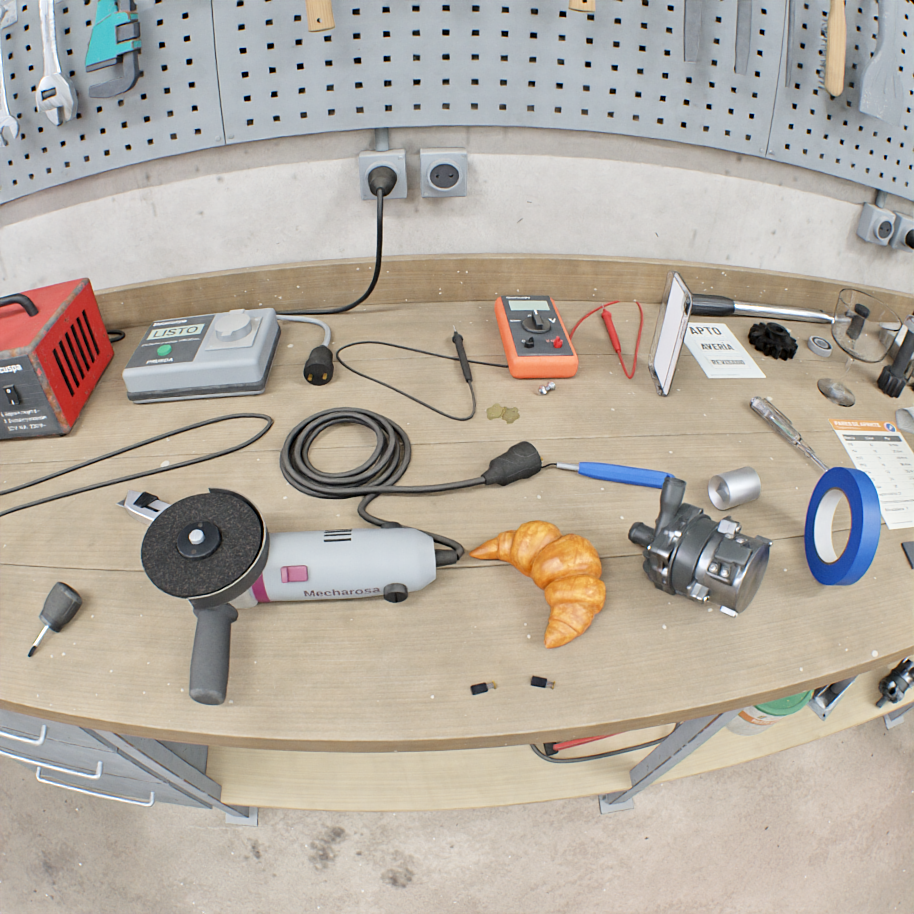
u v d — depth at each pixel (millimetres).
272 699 454
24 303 617
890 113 576
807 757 1148
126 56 517
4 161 615
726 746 1032
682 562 481
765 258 904
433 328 858
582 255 878
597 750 1054
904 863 839
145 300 857
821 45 543
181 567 459
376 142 735
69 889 855
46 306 652
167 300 863
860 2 479
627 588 537
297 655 487
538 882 1000
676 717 457
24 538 564
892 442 689
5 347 582
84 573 536
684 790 1137
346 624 511
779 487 629
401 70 635
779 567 546
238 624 506
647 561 526
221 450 672
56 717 432
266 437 689
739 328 888
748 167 778
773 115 665
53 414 650
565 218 856
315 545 497
